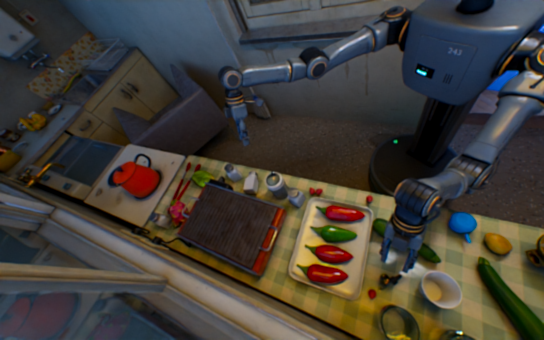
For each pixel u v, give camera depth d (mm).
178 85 1987
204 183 986
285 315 594
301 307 713
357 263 724
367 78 1606
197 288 670
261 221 807
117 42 2282
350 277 711
